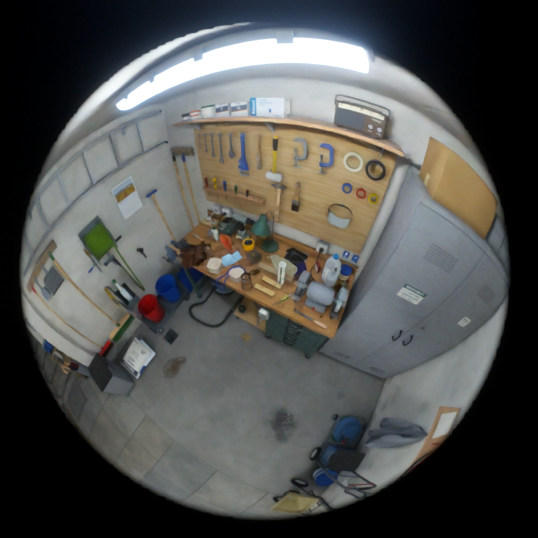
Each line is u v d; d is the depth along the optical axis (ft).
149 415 4.634
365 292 3.349
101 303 4.832
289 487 3.118
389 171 2.627
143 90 0.664
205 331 6.911
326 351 6.008
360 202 3.435
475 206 1.135
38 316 2.022
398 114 1.793
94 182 3.117
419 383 3.333
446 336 2.554
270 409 5.182
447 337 2.547
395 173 2.672
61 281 2.950
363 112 1.868
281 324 5.091
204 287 8.140
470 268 1.541
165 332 6.800
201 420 4.830
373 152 2.560
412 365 3.919
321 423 4.761
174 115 3.924
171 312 6.843
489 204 0.864
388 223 3.289
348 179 3.235
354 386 5.472
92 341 4.389
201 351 6.417
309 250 5.263
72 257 3.364
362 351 4.780
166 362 6.049
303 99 2.522
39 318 2.066
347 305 4.862
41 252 2.131
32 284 1.805
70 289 3.490
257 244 5.607
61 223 2.668
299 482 3.065
